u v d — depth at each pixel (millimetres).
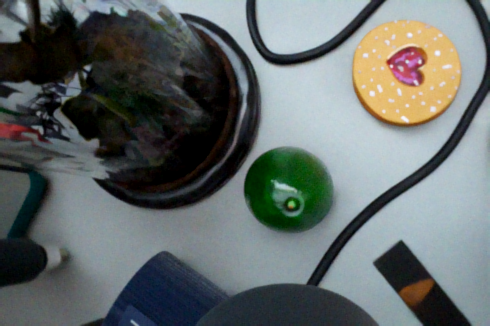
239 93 293
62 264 339
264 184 243
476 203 265
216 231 308
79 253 336
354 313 54
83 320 328
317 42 305
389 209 279
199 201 314
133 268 322
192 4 336
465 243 264
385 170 283
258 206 246
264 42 316
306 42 307
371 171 285
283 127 304
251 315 51
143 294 264
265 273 295
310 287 57
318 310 51
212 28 305
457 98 276
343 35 294
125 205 330
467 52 277
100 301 326
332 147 294
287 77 308
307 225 247
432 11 286
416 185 276
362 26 298
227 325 51
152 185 297
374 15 297
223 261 304
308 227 250
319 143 297
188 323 255
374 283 276
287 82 308
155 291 265
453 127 274
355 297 278
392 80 274
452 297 262
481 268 259
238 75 295
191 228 313
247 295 57
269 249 297
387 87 274
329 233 288
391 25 278
